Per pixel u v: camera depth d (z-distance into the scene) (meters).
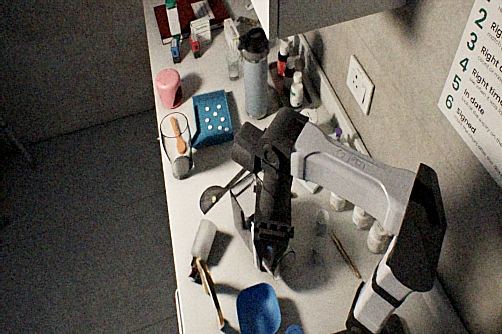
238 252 0.966
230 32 1.422
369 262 0.944
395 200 0.504
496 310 0.696
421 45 0.762
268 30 0.708
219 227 1.009
